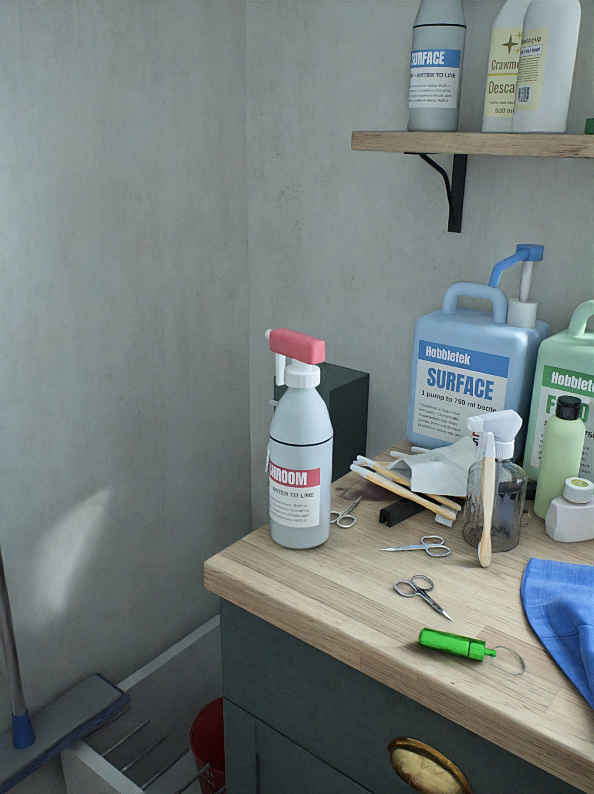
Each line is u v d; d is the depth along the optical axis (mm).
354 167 1348
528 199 1163
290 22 1349
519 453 1141
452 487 1008
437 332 1120
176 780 1630
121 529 1460
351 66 1295
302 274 1493
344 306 1449
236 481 1722
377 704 799
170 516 1567
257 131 1466
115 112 1228
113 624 1504
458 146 1003
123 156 1261
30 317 1189
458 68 1079
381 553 910
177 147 1351
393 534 952
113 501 1426
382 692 789
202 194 1427
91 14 1152
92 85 1182
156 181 1330
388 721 795
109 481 1406
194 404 1546
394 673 735
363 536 947
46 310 1209
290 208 1466
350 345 1466
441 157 1236
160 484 1519
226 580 868
